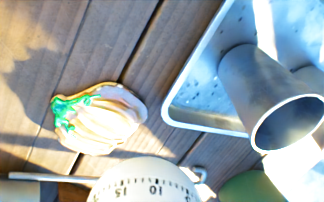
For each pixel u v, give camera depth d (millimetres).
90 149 348
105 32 269
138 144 384
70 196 380
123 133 344
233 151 457
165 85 330
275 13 304
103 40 273
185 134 397
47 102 301
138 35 280
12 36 248
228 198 495
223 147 442
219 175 493
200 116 368
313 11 316
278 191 484
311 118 286
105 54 284
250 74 280
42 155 349
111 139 344
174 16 277
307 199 2795
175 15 277
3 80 272
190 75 327
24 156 342
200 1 275
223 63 316
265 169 524
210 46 309
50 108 307
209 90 351
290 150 504
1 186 316
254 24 306
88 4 248
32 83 282
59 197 365
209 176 486
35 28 249
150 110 349
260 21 305
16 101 290
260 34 317
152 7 265
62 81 290
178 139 400
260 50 308
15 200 315
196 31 295
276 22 312
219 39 306
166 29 284
